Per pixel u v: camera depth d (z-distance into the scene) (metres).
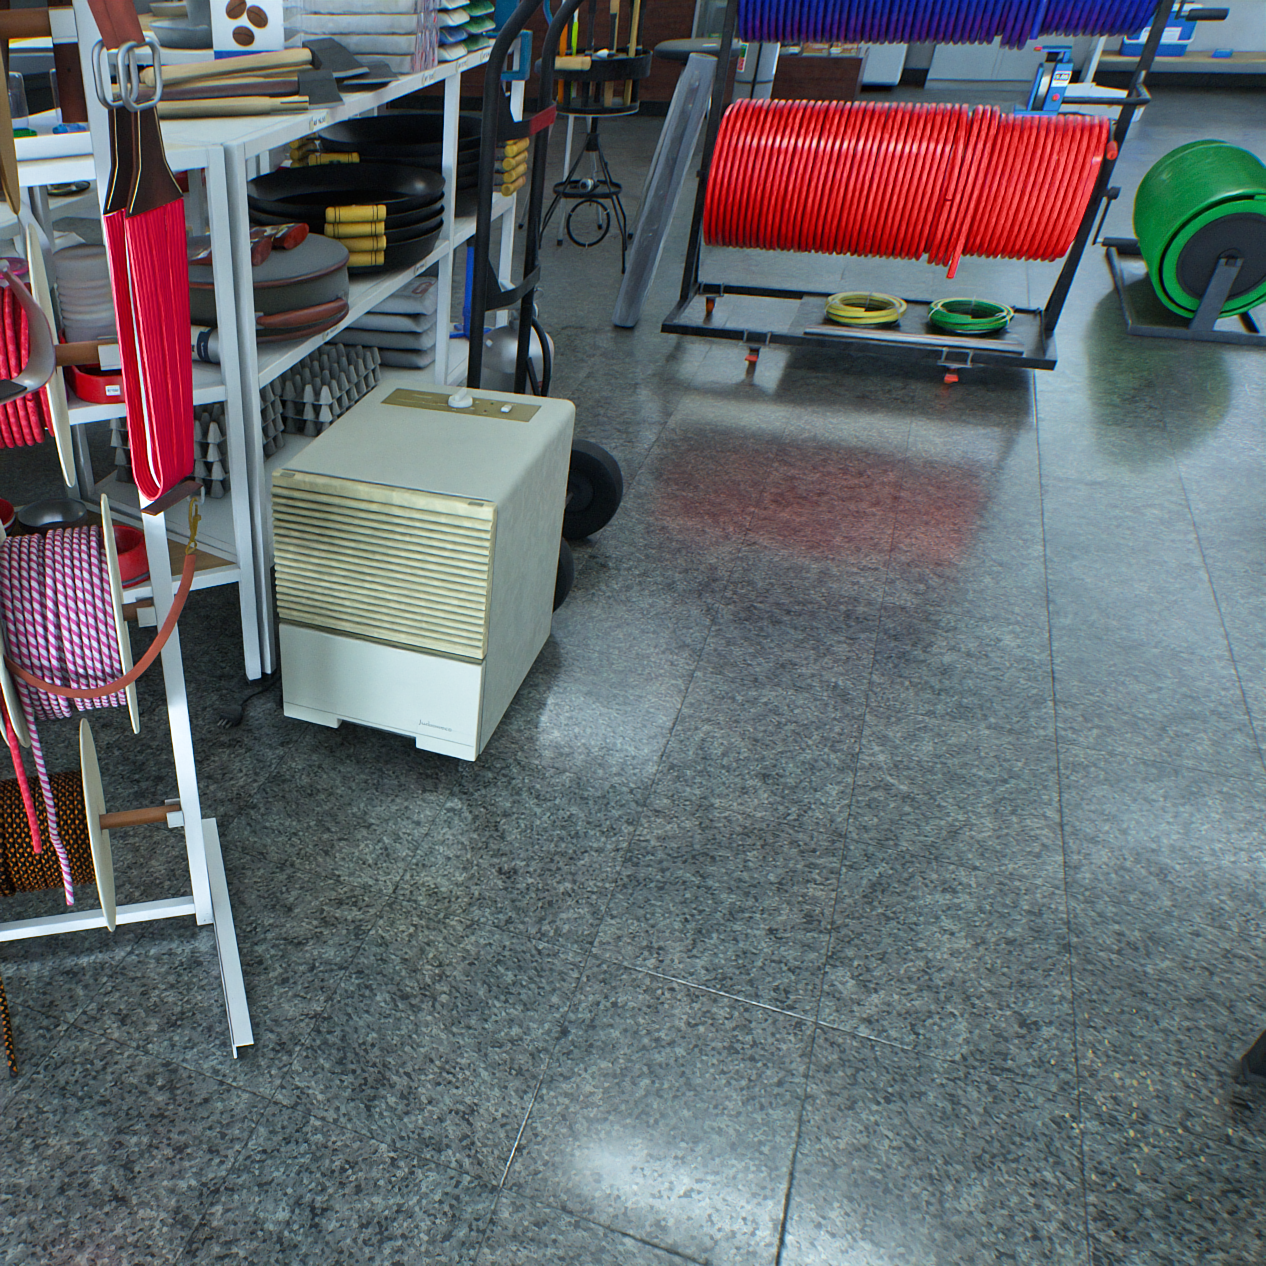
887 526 2.693
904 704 2.125
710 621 2.384
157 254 0.970
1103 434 3.068
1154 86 7.453
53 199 2.376
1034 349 3.330
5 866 1.523
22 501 2.985
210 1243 1.331
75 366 1.861
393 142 2.908
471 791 1.970
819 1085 1.471
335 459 1.825
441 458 1.812
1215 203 3.497
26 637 1.291
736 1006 1.578
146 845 1.890
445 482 1.740
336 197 2.557
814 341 3.463
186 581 1.220
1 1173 1.414
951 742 2.029
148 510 1.094
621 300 3.881
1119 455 2.958
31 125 1.767
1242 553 2.528
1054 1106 1.434
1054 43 7.285
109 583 1.295
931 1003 1.570
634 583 2.522
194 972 1.665
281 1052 1.545
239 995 1.590
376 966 1.661
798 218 3.359
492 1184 1.377
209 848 1.836
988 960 1.627
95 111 1.058
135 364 1.033
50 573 1.288
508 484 1.734
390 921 1.731
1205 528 2.626
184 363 1.060
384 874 1.814
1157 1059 1.484
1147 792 1.902
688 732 2.081
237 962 1.639
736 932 1.687
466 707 1.895
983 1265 1.276
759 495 2.850
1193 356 3.508
